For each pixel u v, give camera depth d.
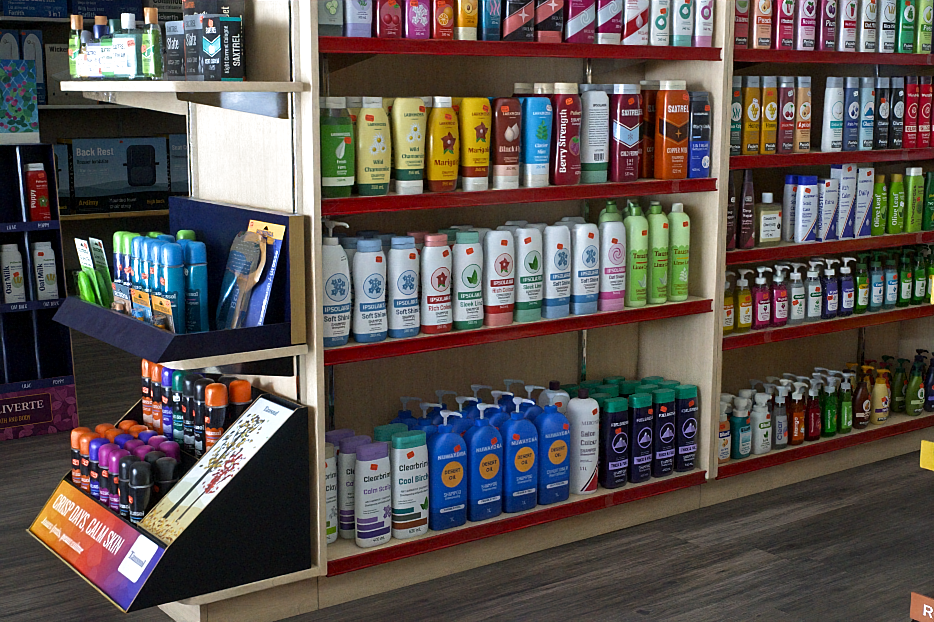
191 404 2.974
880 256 4.376
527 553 3.289
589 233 3.228
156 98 3.082
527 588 3.064
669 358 3.661
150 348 2.628
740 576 3.143
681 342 3.617
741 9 3.437
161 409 3.124
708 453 3.576
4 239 4.402
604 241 3.277
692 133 3.397
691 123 3.393
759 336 3.644
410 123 2.869
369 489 2.953
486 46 2.946
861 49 3.764
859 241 3.849
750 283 4.009
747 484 3.758
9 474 3.948
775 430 3.830
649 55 3.245
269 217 2.773
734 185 3.903
